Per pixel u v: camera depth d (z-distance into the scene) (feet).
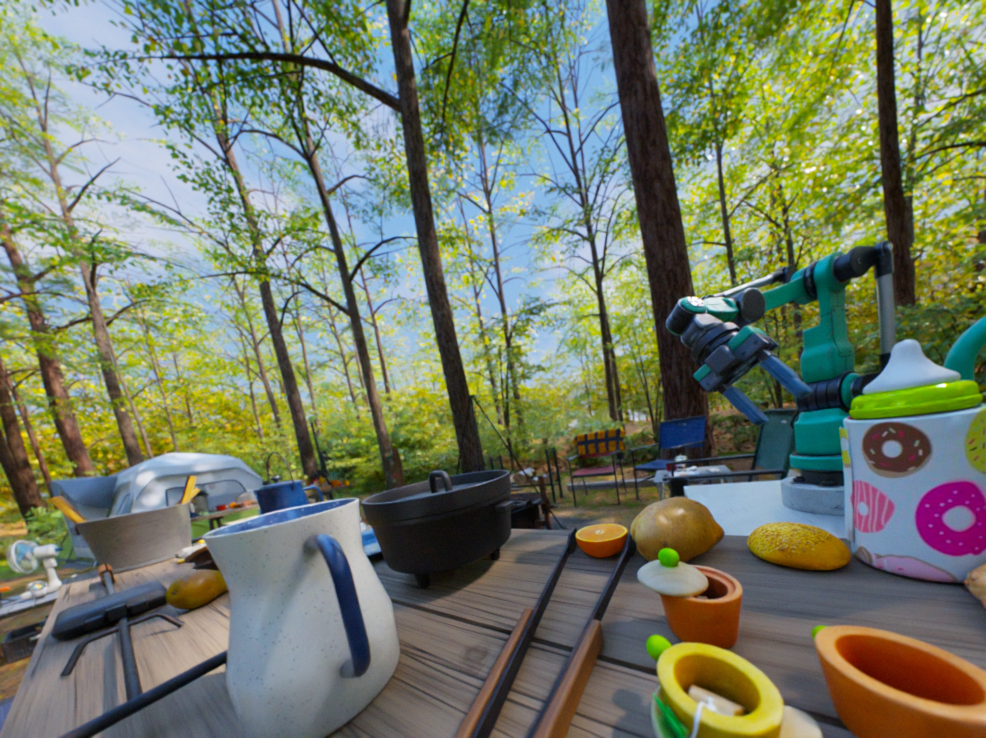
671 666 0.512
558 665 0.707
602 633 0.737
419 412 46.600
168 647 1.137
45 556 4.542
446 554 1.106
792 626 0.699
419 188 18.336
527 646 0.749
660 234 12.567
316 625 0.623
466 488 1.093
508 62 30.468
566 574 1.153
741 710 0.448
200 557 1.965
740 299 1.311
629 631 0.779
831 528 1.382
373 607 0.735
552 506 6.771
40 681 1.055
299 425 37.285
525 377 23.476
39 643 1.398
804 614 0.730
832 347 1.488
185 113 18.635
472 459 20.149
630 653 0.704
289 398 36.849
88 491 18.242
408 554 1.112
